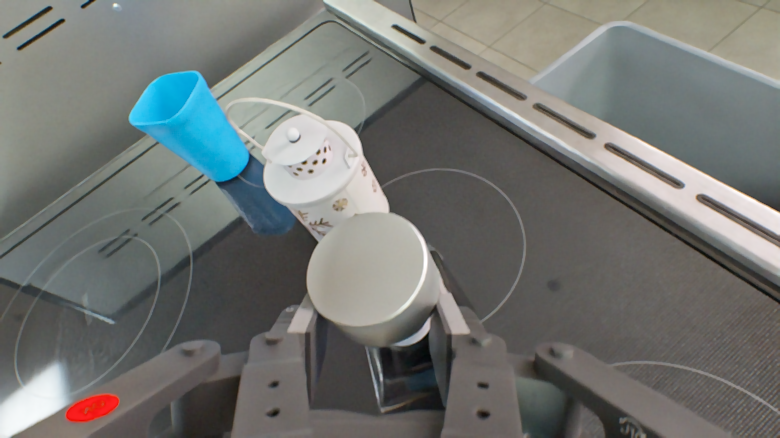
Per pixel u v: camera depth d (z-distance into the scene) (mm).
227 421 101
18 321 427
